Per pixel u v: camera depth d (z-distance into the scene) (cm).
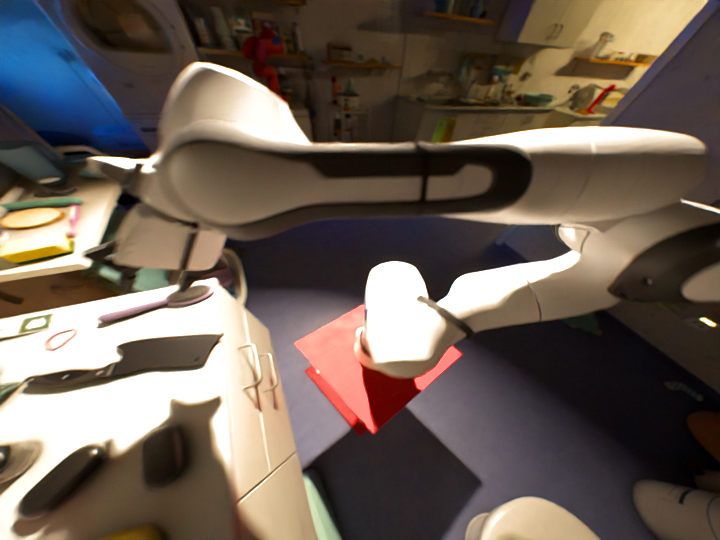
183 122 20.0
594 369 136.2
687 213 21.3
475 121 261.8
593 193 19.3
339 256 187.0
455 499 93.1
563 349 143.8
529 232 184.0
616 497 97.2
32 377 42.5
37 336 49.7
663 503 88.1
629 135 18.3
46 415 40.4
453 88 271.2
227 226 16.3
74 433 39.1
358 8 190.7
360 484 94.0
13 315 61.2
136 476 36.0
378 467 98.1
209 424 41.3
